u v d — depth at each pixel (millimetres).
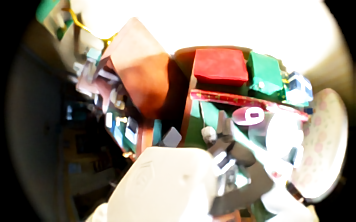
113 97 599
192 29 234
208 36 255
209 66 262
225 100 271
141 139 371
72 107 1645
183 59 505
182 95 744
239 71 215
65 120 1206
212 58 260
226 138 53
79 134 1716
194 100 361
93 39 174
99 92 605
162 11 143
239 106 280
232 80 256
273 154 102
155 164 52
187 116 365
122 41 156
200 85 358
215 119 317
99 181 1061
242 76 210
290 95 121
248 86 260
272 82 145
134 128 396
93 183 827
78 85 332
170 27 234
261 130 157
